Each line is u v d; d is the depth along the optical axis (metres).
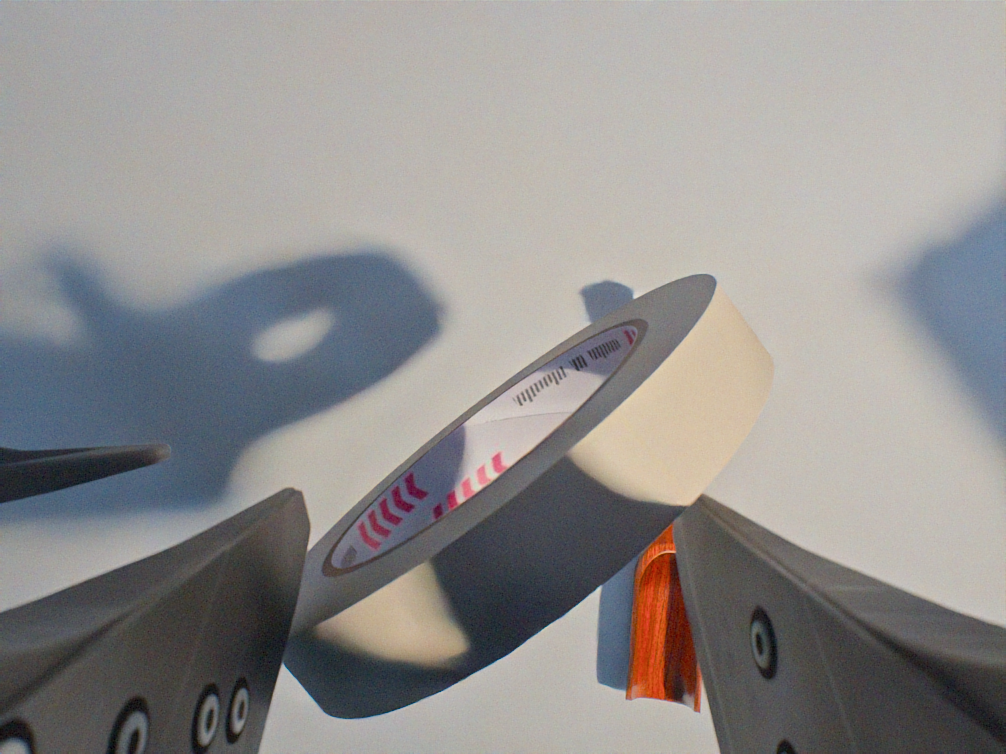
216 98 0.320
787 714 0.096
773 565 0.099
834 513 0.280
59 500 0.367
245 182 0.322
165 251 0.335
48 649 0.067
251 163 0.320
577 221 0.290
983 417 0.264
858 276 0.268
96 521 0.363
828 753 0.085
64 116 0.339
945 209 0.259
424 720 0.333
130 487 0.356
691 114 0.275
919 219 0.261
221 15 0.315
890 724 0.072
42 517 0.371
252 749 0.119
